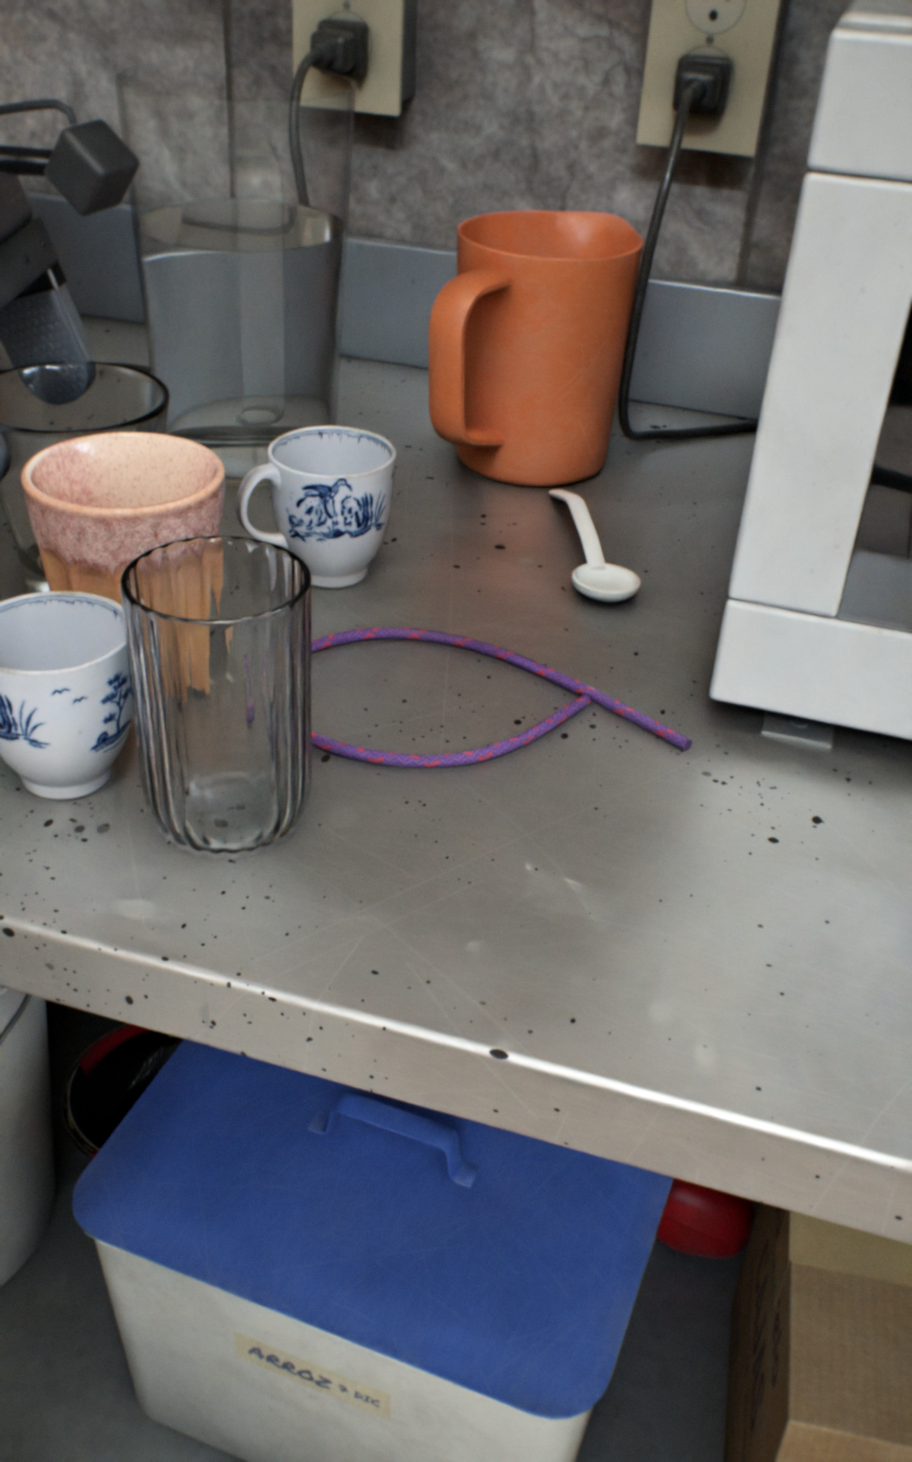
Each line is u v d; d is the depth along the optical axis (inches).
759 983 18.56
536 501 31.09
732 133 31.58
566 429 30.81
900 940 19.41
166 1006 18.74
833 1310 32.55
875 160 18.28
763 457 20.83
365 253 36.77
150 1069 50.79
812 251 19.10
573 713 23.69
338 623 26.08
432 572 27.99
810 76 32.07
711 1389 41.84
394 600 26.93
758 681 22.83
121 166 20.83
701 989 18.41
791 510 21.13
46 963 19.05
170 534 21.41
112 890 19.49
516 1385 31.36
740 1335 40.62
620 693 24.49
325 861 20.24
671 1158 17.28
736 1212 44.25
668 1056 17.39
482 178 35.55
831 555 21.31
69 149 20.58
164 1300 35.20
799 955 19.06
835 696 22.55
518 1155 36.44
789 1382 31.01
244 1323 34.27
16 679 19.35
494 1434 32.63
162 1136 36.41
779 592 21.89
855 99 17.98
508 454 31.21
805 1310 32.51
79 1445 39.51
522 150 34.89
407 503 30.67
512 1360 31.67
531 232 31.99
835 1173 16.55
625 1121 17.18
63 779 20.69
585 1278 33.51
